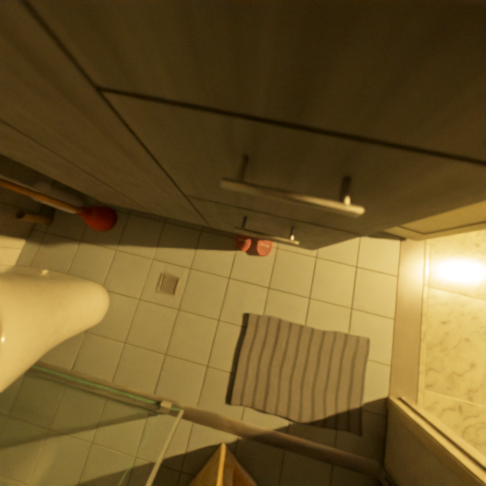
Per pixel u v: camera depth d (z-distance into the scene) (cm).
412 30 7.5
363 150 14.1
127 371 67.3
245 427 62.9
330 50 8.7
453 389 64.5
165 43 10.1
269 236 38.0
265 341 67.9
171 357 68.0
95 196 57.1
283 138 14.9
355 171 16.7
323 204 17.2
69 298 54.2
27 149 31.2
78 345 69.3
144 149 21.9
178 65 11.1
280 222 37.4
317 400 63.8
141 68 11.9
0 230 69.0
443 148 12.3
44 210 80.2
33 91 16.5
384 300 70.6
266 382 65.2
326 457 60.9
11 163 67.7
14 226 72.7
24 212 71.3
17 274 50.4
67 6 9.5
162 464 61.6
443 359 66.3
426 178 15.4
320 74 9.8
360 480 59.9
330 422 62.3
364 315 69.7
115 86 13.8
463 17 6.8
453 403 63.7
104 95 15.0
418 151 13.1
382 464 60.7
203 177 25.5
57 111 18.6
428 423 54.1
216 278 73.3
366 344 66.8
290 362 66.5
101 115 17.6
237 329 69.5
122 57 11.5
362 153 14.4
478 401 63.7
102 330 70.2
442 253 73.7
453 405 63.5
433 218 56.1
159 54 10.8
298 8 7.6
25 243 78.7
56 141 25.5
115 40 10.6
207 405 64.8
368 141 13.3
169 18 9.0
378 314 69.7
